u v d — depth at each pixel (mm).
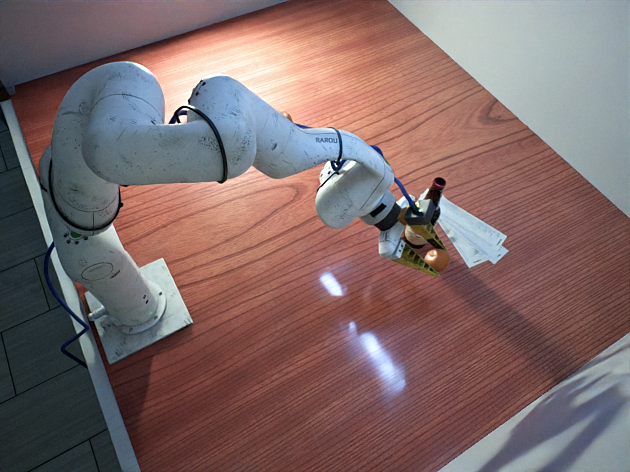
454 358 962
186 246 1085
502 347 978
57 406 1714
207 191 1171
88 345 957
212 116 510
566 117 1201
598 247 1117
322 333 982
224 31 1516
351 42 1506
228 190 1174
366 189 704
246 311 1003
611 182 1167
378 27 1552
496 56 1316
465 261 1085
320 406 904
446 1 1393
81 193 615
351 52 1479
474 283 1056
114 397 904
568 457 365
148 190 1167
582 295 1048
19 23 1235
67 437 1660
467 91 1398
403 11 1586
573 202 1187
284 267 1063
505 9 1223
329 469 846
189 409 894
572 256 1102
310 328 987
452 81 1420
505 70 1309
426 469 851
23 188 2233
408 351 967
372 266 1071
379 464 853
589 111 1136
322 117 1321
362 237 1112
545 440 485
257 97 590
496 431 846
